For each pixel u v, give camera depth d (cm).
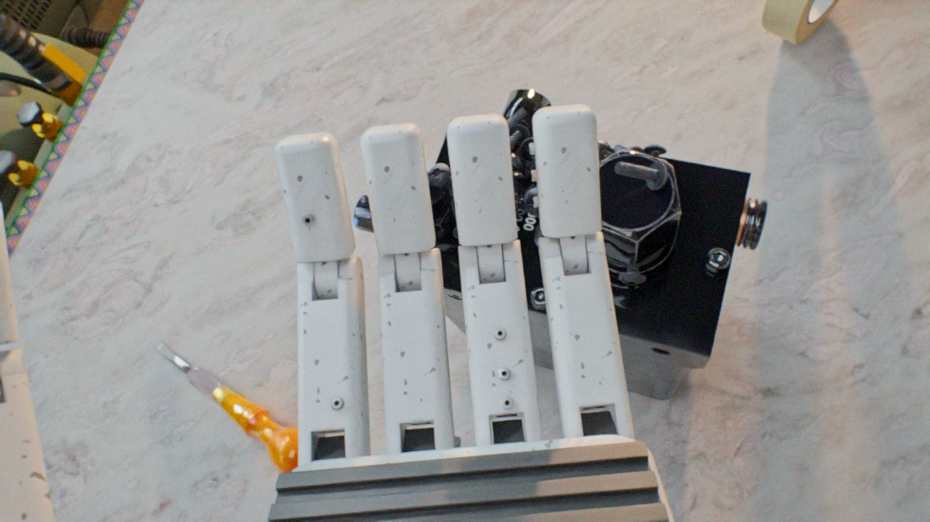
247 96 60.9
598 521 11.8
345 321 15.9
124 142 62.2
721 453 42.2
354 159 56.0
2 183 97.2
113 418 52.3
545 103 35.5
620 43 54.4
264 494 47.6
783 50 51.0
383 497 12.7
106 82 65.4
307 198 15.6
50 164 63.3
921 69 48.1
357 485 13.1
